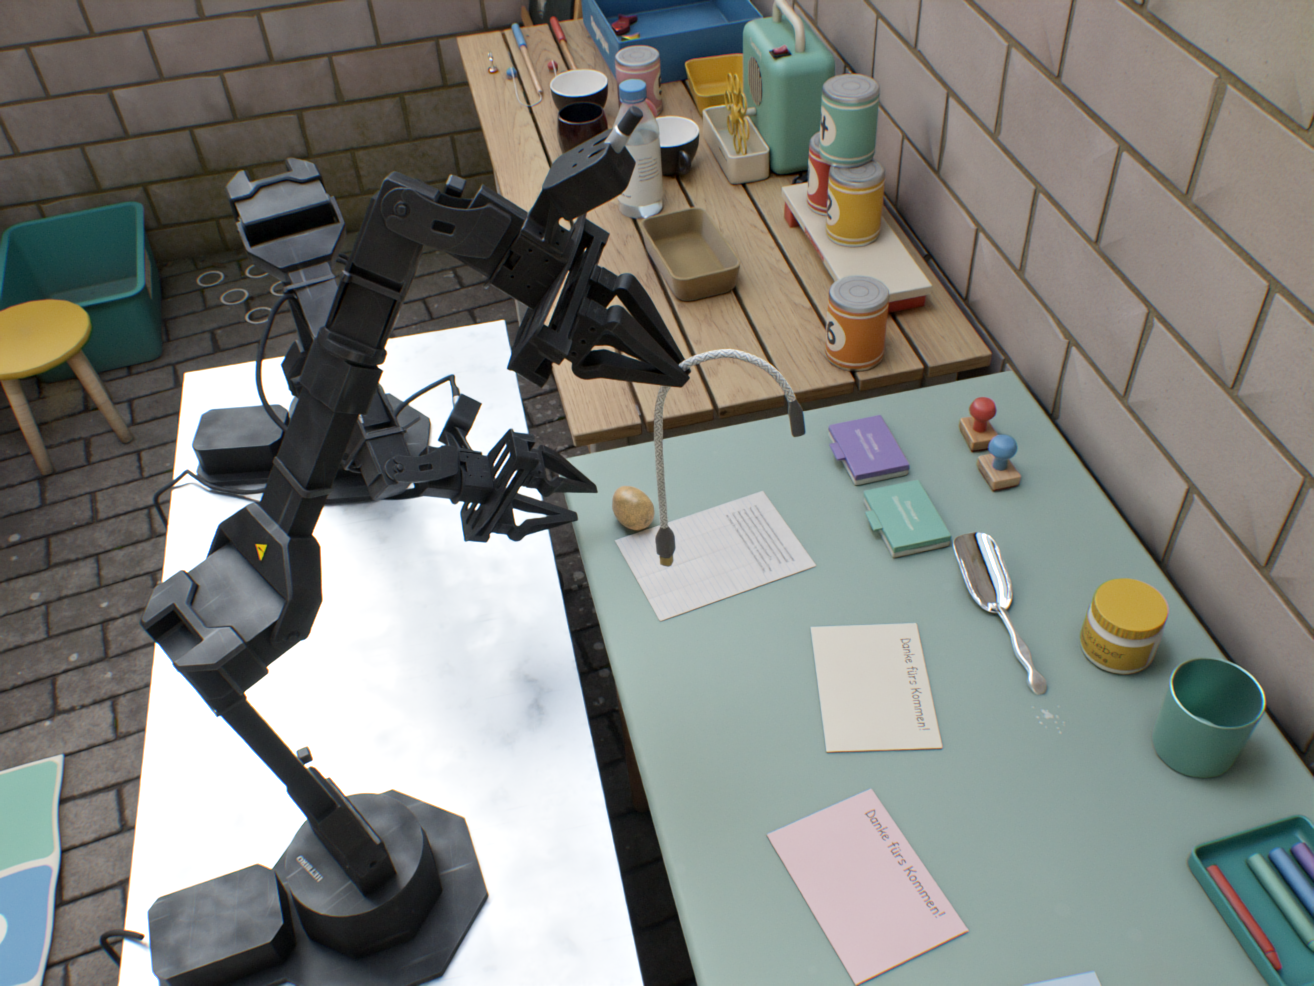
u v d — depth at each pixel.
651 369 0.812
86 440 2.629
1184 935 0.981
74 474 2.547
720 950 0.995
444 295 2.932
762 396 1.521
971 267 1.604
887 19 1.701
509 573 1.439
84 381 2.488
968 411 1.448
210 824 1.220
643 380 0.812
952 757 1.111
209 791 1.248
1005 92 1.408
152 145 2.902
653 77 2.007
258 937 1.074
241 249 3.136
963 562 1.251
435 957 1.097
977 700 1.154
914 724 1.136
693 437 1.445
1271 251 1.013
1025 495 1.343
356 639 1.380
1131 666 1.151
